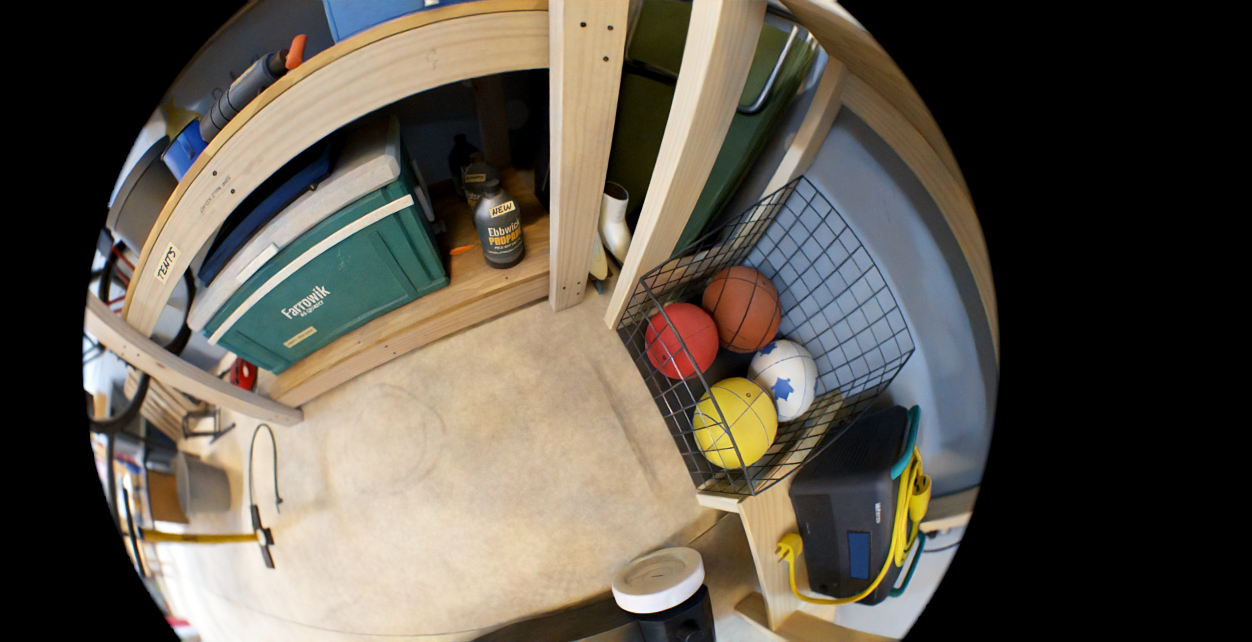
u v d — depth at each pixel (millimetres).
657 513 538
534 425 631
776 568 288
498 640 346
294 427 618
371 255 421
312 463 579
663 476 572
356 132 369
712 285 581
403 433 623
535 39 163
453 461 599
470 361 695
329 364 538
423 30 112
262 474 543
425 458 600
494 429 628
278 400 528
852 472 199
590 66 191
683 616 275
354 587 440
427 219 544
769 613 240
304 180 253
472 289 600
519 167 859
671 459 586
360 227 356
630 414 634
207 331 264
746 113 312
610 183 648
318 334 506
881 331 263
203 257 363
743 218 597
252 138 100
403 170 367
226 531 401
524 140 757
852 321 352
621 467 586
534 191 875
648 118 562
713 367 654
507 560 506
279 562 420
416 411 646
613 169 811
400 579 470
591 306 750
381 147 294
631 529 527
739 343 543
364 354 580
